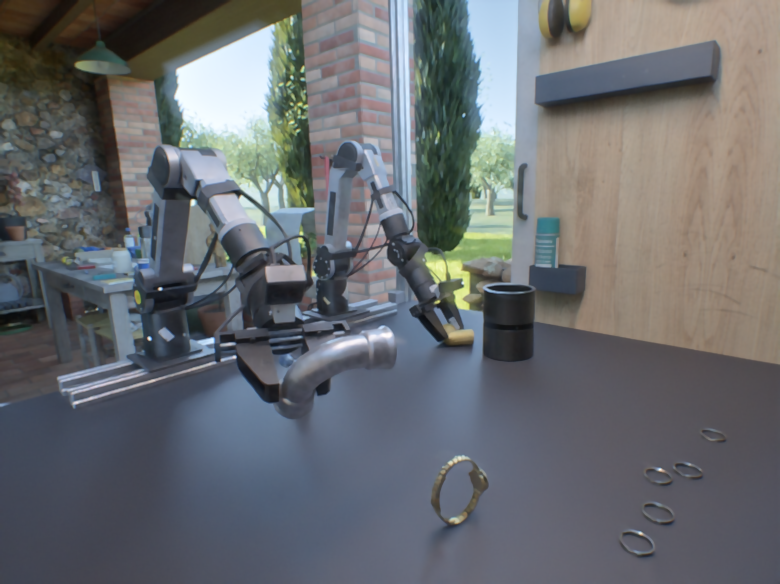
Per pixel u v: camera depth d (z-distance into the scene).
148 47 3.827
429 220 7.633
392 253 1.028
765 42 0.945
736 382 0.777
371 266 2.563
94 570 0.413
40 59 4.439
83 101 4.744
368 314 1.211
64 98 4.610
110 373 0.842
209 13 3.150
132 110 4.727
